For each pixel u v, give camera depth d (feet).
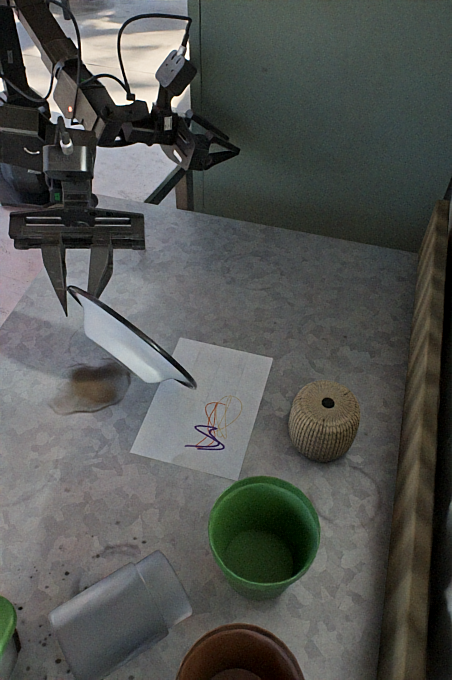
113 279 2.776
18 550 1.945
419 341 2.275
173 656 1.747
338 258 2.892
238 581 1.630
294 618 1.820
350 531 2.001
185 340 2.538
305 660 1.745
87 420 2.273
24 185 3.823
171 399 2.339
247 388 2.379
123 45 10.897
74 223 2.225
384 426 2.272
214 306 2.672
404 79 2.681
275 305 2.681
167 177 4.053
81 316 2.622
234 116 3.047
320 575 1.905
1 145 2.211
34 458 2.164
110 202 3.157
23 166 2.321
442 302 2.250
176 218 3.076
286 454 2.188
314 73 2.771
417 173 3.005
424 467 1.796
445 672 1.594
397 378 2.422
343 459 2.178
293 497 1.813
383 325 2.610
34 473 2.125
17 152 2.241
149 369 2.010
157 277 2.789
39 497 2.066
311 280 2.789
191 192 4.511
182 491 2.087
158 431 2.244
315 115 2.924
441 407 2.132
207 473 2.134
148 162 4.148
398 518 1.908
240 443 2.215
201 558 1.936
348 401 2.062
